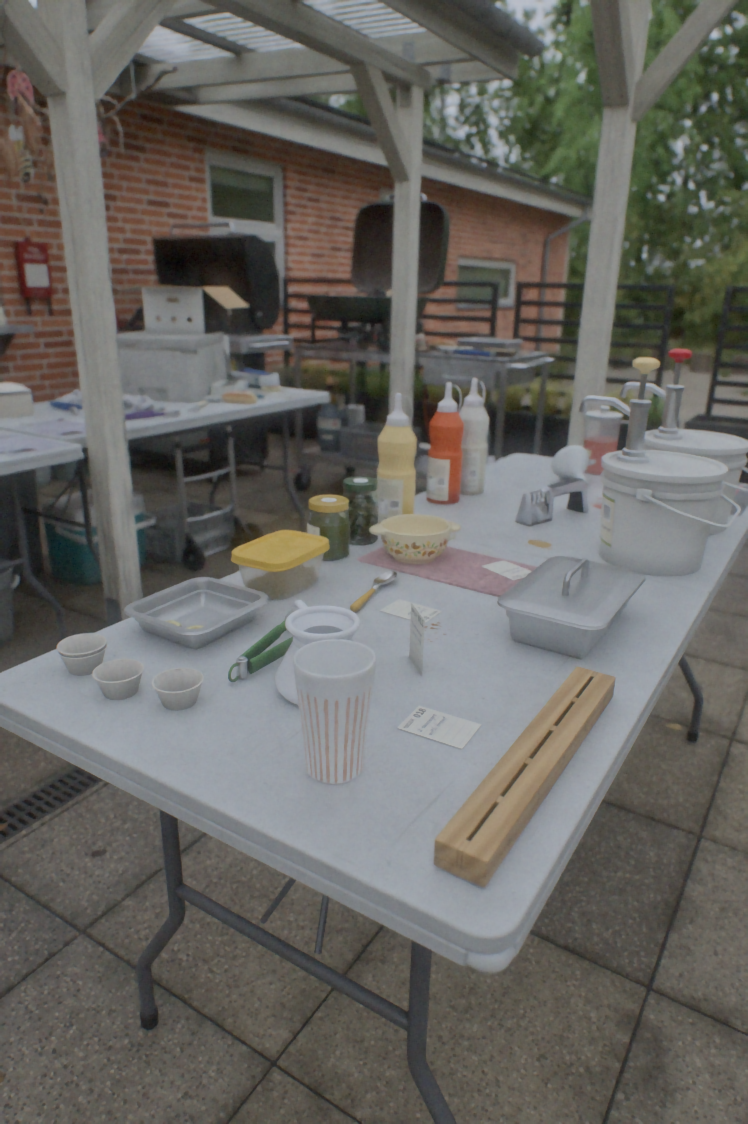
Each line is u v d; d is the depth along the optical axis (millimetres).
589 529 1664
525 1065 1273
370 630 1152
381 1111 1197
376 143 6784
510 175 8930
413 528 1496
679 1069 1273
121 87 4529
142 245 5372
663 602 1280
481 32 3349
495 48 3483
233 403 3300
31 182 4601
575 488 1753
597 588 1148
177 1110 1192
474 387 1859
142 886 1631
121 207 5165
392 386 4064
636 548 1397
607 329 2856
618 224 2715
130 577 2674
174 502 4478
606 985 1423
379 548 1501
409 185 3694
